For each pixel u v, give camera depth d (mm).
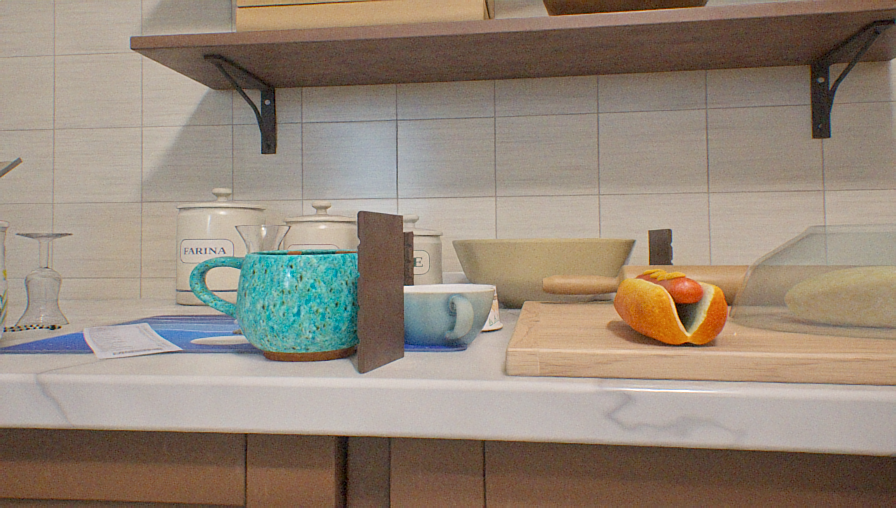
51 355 543
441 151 1147
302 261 482
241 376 443
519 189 1126
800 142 1071
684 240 1087
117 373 459
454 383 420
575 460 428
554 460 430
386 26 917
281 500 452
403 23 925
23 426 457
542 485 430
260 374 448
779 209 1070
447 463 439
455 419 417
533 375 433
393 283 495
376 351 464
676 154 1095
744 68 1088
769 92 1081
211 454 460
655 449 422
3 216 1251
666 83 1103
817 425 390
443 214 1142
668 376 421
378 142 1163
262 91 1187
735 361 416
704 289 438
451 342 555
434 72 1087
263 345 493
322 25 940
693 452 419
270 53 982
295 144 1183
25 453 478
